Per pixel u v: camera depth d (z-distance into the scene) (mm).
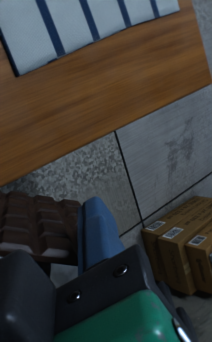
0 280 94
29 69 453
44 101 470
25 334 82
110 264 108
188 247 1652
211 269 1609
